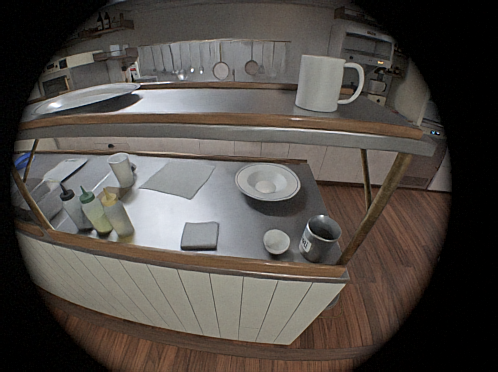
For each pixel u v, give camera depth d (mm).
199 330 980
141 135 305
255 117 268
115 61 2312
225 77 2237
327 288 537
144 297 765
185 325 952
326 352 1014
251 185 801
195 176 893
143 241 605
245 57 2164
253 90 483
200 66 2222
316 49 2010
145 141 2216
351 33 1627
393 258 1503
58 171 917
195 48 2157
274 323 771
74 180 880
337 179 2217
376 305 1210
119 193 799
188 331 1029
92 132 311
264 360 1006
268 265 494
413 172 2069
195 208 726
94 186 840
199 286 617
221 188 823
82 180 879
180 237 619
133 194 794
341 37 1628
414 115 1712
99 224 592
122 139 2234
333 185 2346
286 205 737
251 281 553
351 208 2016
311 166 2158
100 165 989
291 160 969
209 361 1005
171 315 870
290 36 1970
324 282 517
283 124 269
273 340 956
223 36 2051
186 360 1005
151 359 995
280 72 2217
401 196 2159
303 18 1839
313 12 1785
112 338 1067
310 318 701
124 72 2358
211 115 274
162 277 613
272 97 421
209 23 1981
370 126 252
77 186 841
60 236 562
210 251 578
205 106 362
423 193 2196
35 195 654
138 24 2026
